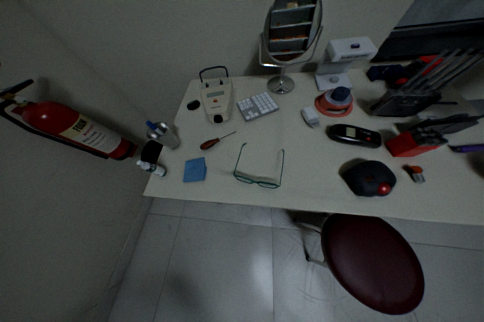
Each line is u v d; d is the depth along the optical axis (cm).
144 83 79.3
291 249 88.4
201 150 45.3
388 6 42.9
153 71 71.5
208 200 37.0
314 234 90.7
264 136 44.7
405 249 45.6
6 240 49.5
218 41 56.1
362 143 36.9
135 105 98.2
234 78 62.6
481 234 80.1
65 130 54.3
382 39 50.7
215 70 67.9
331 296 75.9
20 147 51.8
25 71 52.5
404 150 33.2
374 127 41.0
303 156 39.5
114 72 74.2
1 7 47.3
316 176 36.3
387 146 37.6
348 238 49.0
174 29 53.6
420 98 34.6
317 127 43.7
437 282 73.3
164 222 107.1
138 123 102.1
